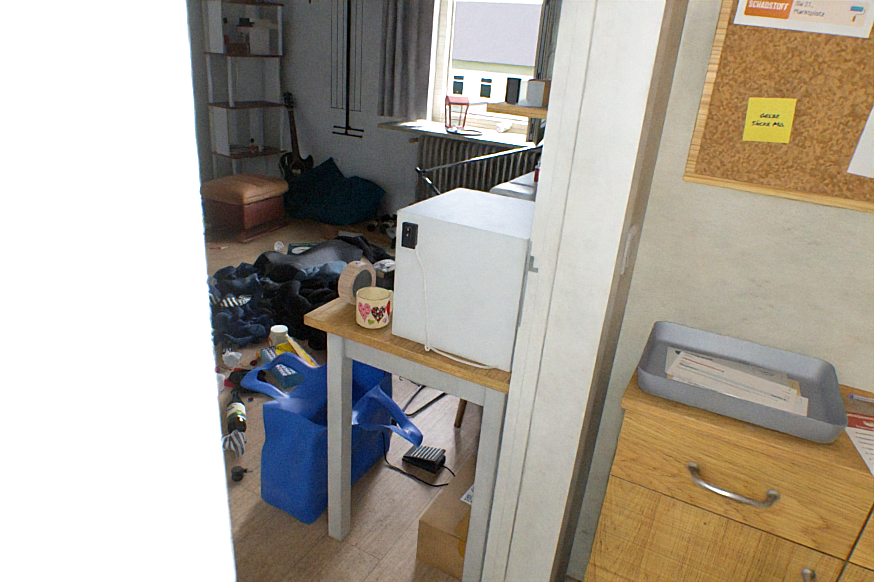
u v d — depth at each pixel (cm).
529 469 116.1
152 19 16.4
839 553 91.9
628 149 88.3
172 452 21.2
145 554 21.2
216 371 253.5
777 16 98.2
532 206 138.7
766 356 113.6
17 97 13.9
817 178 102.8
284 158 483.0
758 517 96.8
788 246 109.7
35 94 14.2
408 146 462.9
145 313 18.8
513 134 433.1
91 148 15.8
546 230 97.5
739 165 108.4
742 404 94.8
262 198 416.4
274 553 167.9
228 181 415.5
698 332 118.5
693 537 103.9
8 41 13.4
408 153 464.9
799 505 92.8
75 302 16.5
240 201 401.1
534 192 162.3
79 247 16.3
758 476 94.7
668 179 116.6
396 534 178.0
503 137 413.5
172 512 21.9
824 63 97.1
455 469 207.5
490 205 136.8
